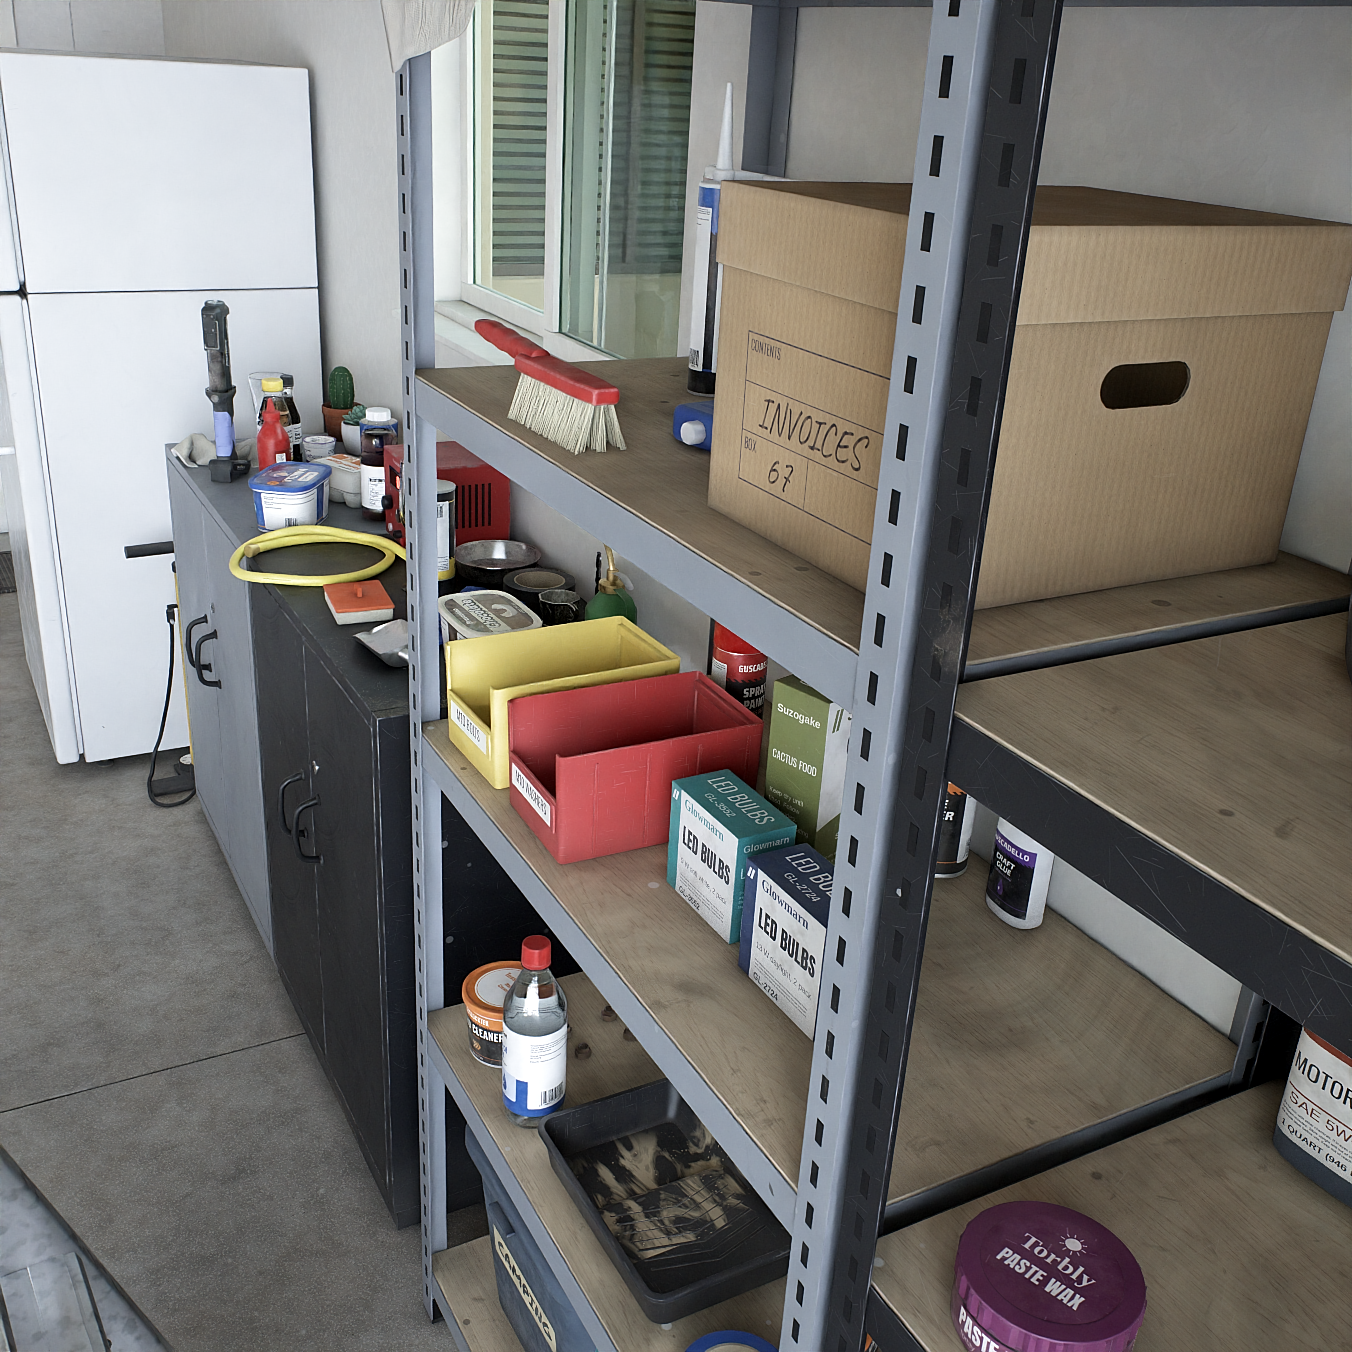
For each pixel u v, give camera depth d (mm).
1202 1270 999
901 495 808
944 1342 929
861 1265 973
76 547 3330
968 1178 1076
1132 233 889
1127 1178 1079
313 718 2207
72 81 2972
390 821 1952
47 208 3038
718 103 1766
